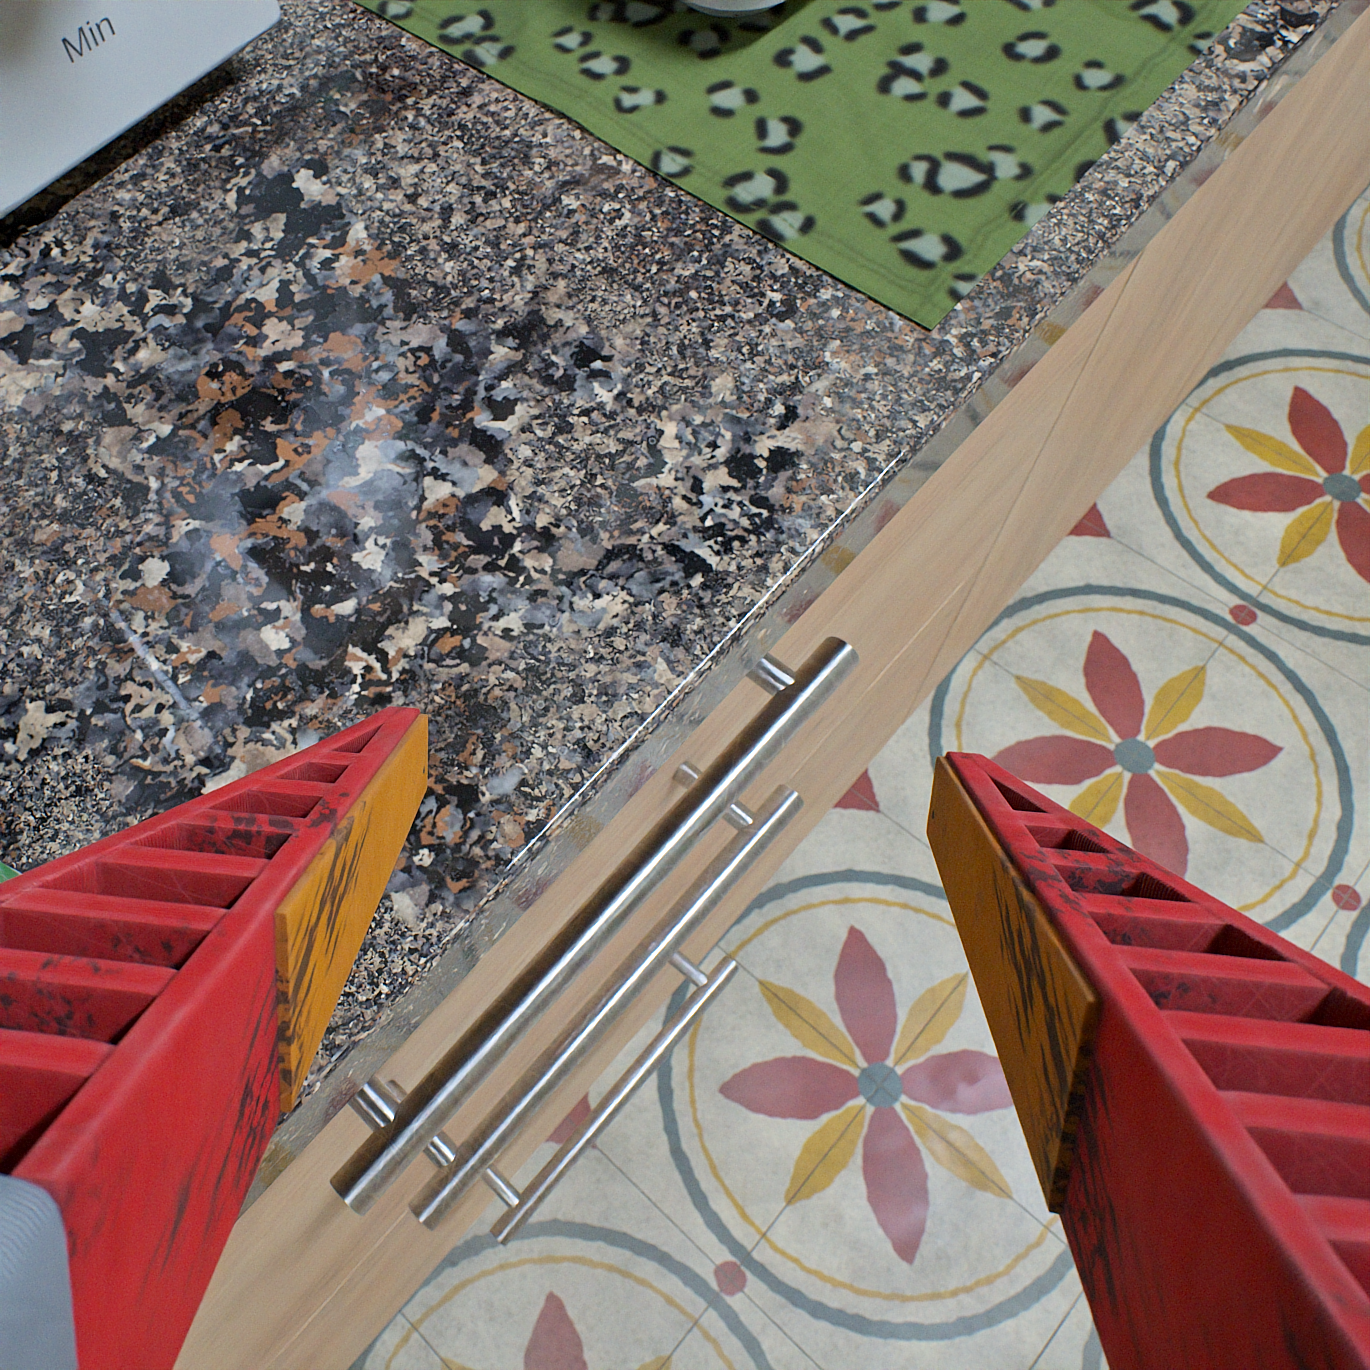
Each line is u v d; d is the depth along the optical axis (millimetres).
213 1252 87
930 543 591
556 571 257
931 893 1107
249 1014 91
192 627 259
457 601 256
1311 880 1080
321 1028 109
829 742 750
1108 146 300
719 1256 984
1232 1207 66
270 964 96
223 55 323
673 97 323
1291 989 89
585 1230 1002
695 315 287
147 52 306
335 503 271
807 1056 1050
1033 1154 96
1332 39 342
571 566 258
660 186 309
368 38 349
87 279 313
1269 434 1305
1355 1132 71
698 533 258
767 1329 957
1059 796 1138
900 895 1108
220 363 295
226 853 111
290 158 327
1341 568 1222
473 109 330
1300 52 318
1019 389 525
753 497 261
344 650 253
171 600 263
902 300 282
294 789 120
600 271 297
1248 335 1370
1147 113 305
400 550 264
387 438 279
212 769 243
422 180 318
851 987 1074
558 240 303
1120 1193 81
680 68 328
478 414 279
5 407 294
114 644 259
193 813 113
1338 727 1144
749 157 310
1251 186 671
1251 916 1070
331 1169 442
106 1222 69
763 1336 955
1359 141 948
